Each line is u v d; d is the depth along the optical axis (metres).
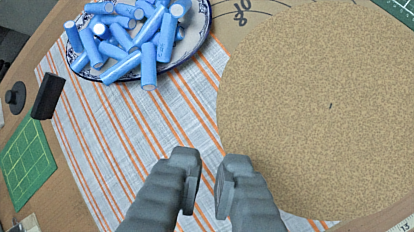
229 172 0.200
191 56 0.338
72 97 0.465
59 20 0.514
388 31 0.265
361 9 0.279
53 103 0.475
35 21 1.493
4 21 1.335
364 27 0.277
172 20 0.326
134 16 0.366
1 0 1.208
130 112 0.405
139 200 0.148
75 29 0.394
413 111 0.249
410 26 0.254
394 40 0.262
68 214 0.455
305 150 0.296
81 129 0.448
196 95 0.361
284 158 0.305
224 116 0.339
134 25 0.400
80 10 0.486
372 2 0.277
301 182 0.295
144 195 0.155
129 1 0.411
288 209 0.297
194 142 0.357
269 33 0.324
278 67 0.317
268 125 0.316
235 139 0.331
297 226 0.295
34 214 0.500
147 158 0.386
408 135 0.250
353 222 0.271
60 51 0.496
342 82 0.286
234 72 0.338
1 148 0.583
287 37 0.315
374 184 0.261
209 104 0.353
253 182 0.194
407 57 0.255
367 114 0.272
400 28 0.259
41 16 1.491
